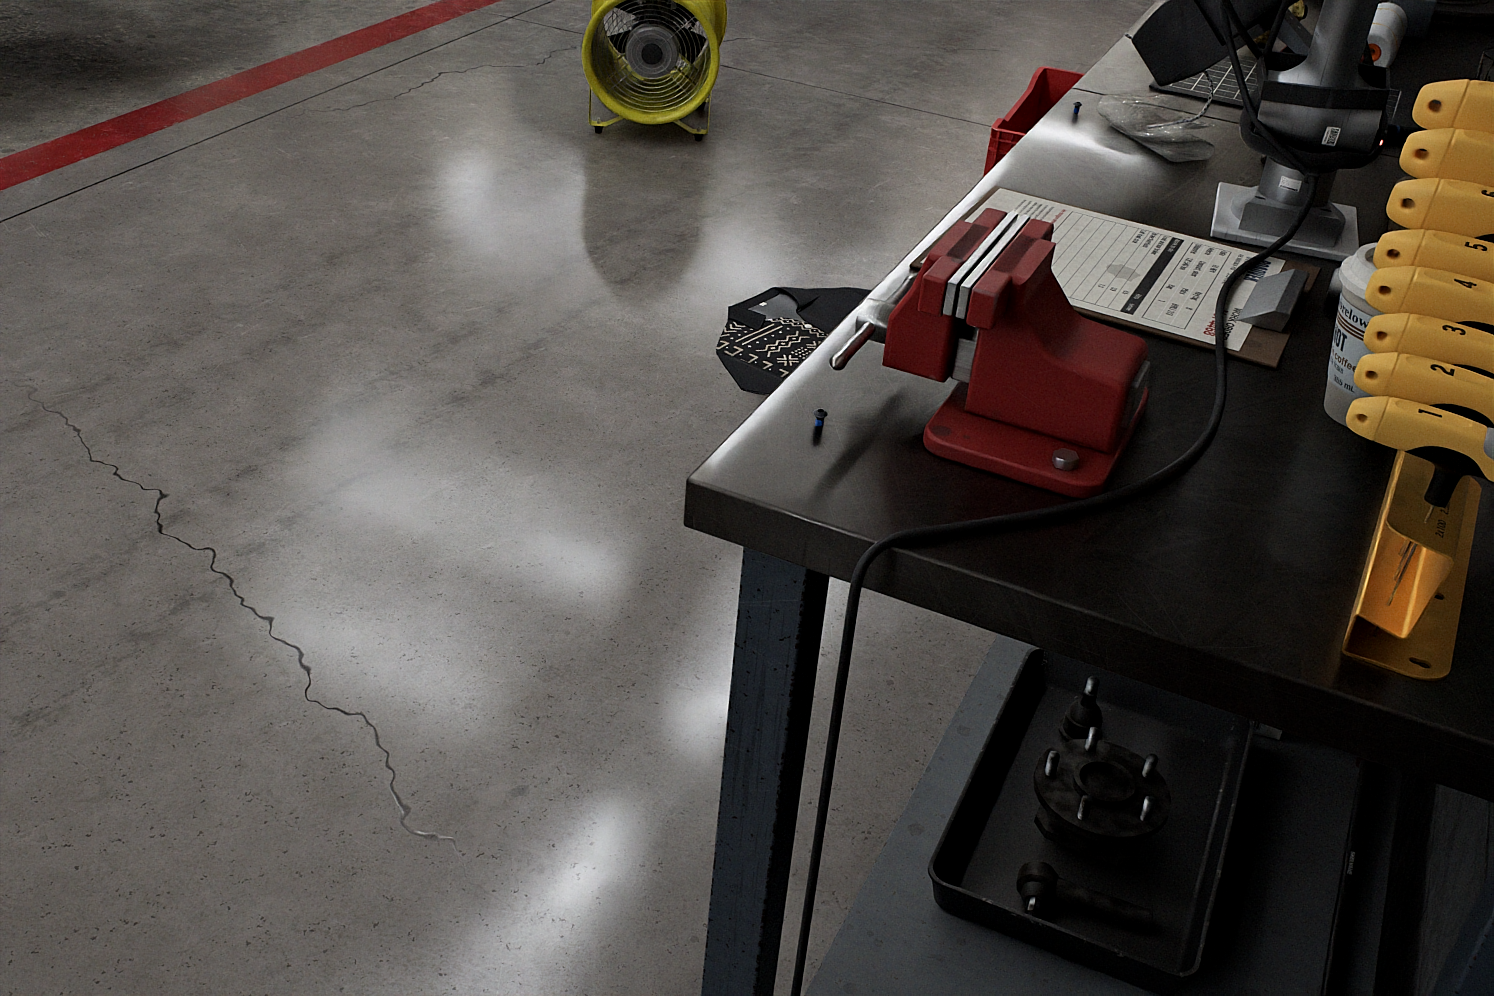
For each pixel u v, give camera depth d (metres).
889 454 1.024
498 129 3.949
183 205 3.378
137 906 1.721
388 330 2.953
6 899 1.715
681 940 1.743
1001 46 4.990
